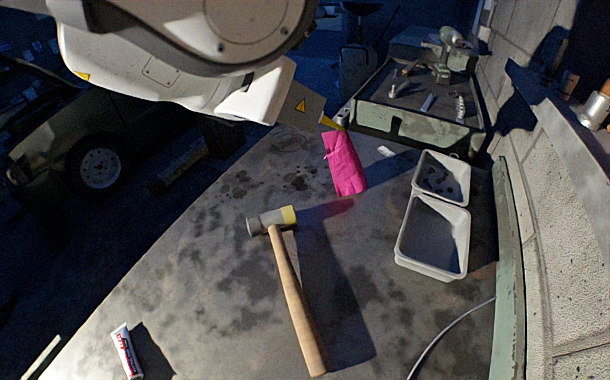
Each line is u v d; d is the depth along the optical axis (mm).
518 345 227
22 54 3652
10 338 817
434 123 676
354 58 2083
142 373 249
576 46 240
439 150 727
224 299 354
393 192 519
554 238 256
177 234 446
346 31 3606
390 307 342
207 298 354
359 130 828
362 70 2160
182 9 70
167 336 303
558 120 165
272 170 581
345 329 321
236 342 306
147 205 1691
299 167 586
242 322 328
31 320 929
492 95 733
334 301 354
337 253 416
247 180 557
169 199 1736
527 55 464
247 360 288
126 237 1463
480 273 368
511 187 447
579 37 231
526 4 475
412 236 431
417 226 446
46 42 4091
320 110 309
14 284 1078
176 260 403
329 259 408
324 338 313
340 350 299
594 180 109
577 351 149
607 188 96
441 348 288
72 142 1320
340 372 277
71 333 933
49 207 1276
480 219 454
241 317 334
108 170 1720
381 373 272
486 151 687
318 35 6464
